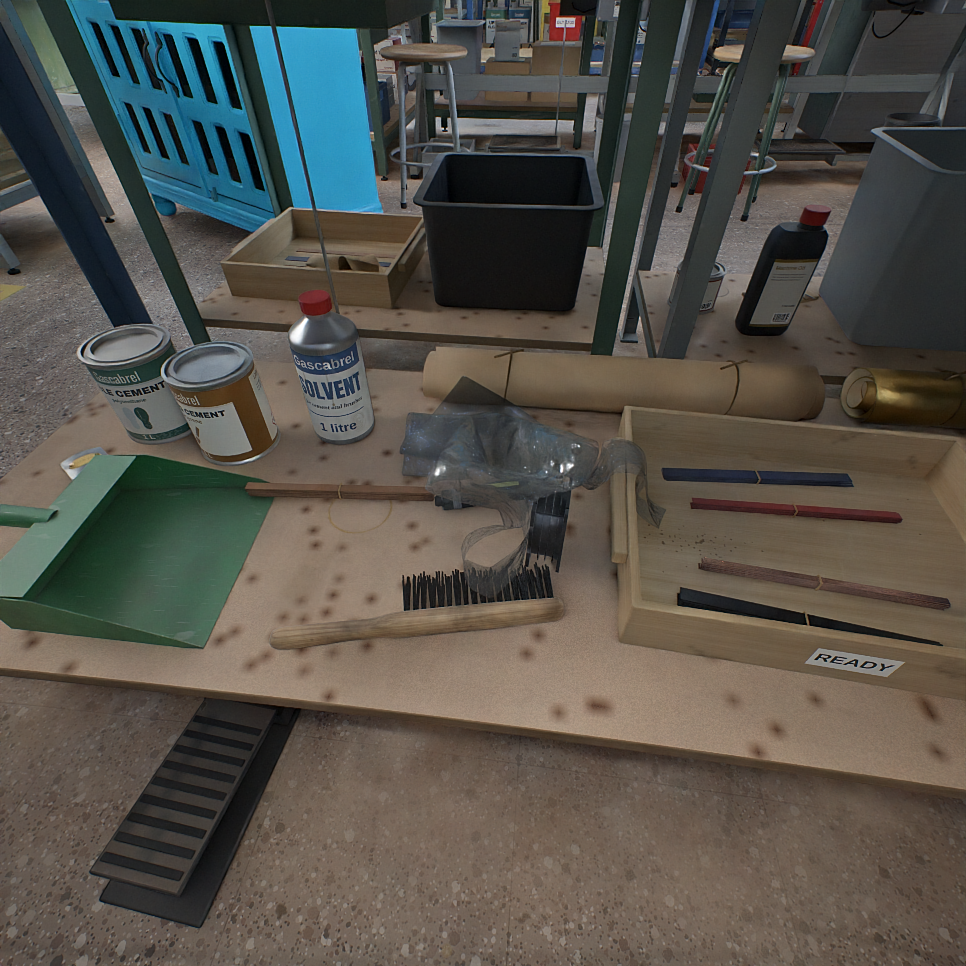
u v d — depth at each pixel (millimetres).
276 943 555
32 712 725
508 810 637
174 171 1871
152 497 680
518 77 2445
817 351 1014
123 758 682
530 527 550
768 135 1919
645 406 763
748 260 1822
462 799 645
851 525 641
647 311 1136
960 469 643
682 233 2009
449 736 697
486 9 4098
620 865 600
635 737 469
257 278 1060
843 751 463
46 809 644
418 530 641
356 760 677
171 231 2014
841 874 597
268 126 1236
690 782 660
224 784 603
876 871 600
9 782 665
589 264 1218
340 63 1527
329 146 1605
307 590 580
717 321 1102
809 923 568
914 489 684
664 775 665
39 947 557
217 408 659
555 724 477
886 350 1015
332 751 685
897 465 693
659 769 670
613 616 556
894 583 581
